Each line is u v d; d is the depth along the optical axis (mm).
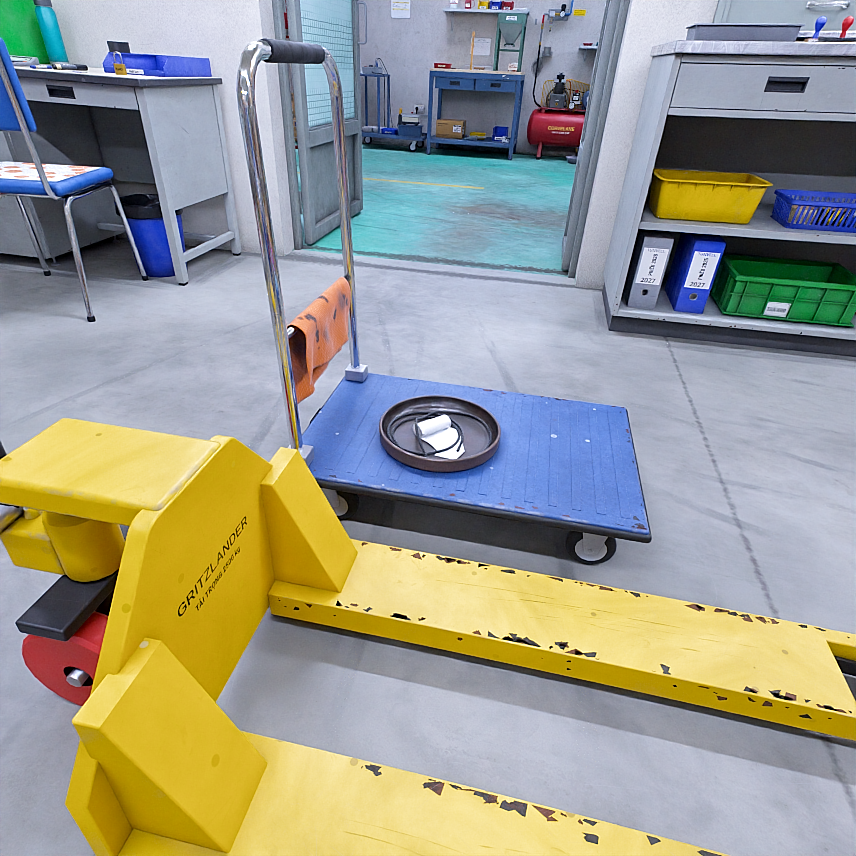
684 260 2094
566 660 880
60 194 1908
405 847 654
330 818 675
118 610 594
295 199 2830
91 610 762
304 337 1145
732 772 823
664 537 1229
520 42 5681
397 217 3701
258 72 2449
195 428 1513
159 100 2134
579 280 2628
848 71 1632
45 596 762
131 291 2352
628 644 895
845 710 821
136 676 586
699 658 880
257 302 2312
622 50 2156
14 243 2495
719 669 866
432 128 6736
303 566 938
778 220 1996
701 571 1150
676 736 863
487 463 1176
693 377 1891
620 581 1117
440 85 5964
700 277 2044
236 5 2338
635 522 1041
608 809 774
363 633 990
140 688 587
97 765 580
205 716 653
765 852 744
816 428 1643
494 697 901
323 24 2825
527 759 823
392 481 1113
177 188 2303
